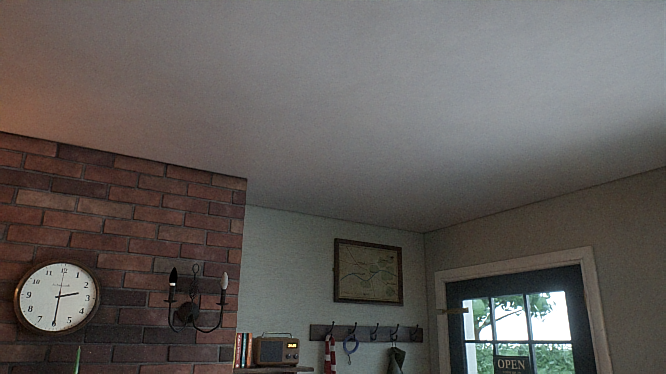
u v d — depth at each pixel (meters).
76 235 1.932
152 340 1.976
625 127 1.789
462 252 3.176
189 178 2.250
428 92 1.560
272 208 2.941
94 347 1.860
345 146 2.000
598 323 2.287
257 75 1.474
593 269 2.357
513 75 1.454
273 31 1.263
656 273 2.122
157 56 1.381
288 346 2.620
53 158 1.971
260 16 1.205
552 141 1.922
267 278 2.797
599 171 2.247
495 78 1.472
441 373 3.118
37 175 1.916
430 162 2.164
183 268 2.122
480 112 1.690
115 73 1.472
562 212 2.584
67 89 1.570
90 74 1.479
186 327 2.067
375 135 1.890
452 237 3.282
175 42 1.315
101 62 1.414
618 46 1.304
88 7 1.178
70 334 1.829
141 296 2.001
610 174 2.284
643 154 2.039
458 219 3.152
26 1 1.159
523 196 2.643
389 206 2.872
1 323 1.726
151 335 1.979
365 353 3.007
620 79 1.466
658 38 1.266
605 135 1.860
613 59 1.364
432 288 3.365
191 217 2.204
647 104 1.615
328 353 2.791
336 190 2.583
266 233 2.873
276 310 2.772
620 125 1.773
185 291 2.099
